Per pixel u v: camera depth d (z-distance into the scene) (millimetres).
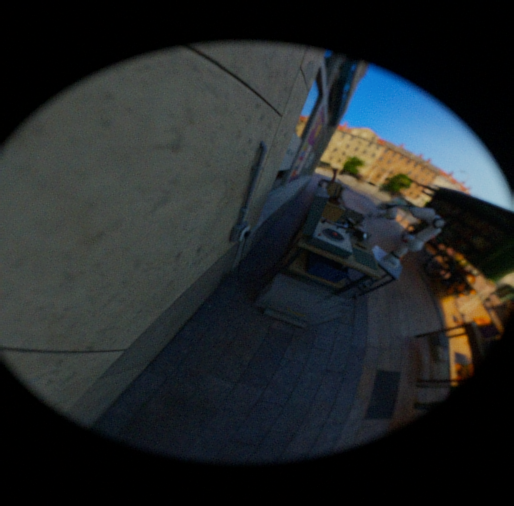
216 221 513
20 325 75
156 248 314
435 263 2015
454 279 1479
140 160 154
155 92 80
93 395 226
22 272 81
